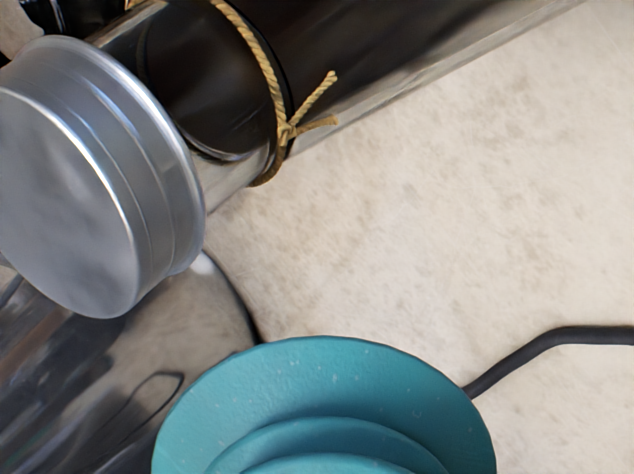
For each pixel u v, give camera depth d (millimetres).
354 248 501
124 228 190
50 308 499
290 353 113
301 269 524
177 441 114
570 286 458
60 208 196
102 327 500
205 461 113
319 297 528
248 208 519
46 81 189
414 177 464
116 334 502
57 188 194
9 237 209
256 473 103
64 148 187
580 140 420
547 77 412
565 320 468
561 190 435
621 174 420
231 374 113
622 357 465
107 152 188
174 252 204
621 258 440
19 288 511
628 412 480
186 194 200
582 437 500
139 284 197
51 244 203
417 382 117
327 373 114
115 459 493
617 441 492
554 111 418
